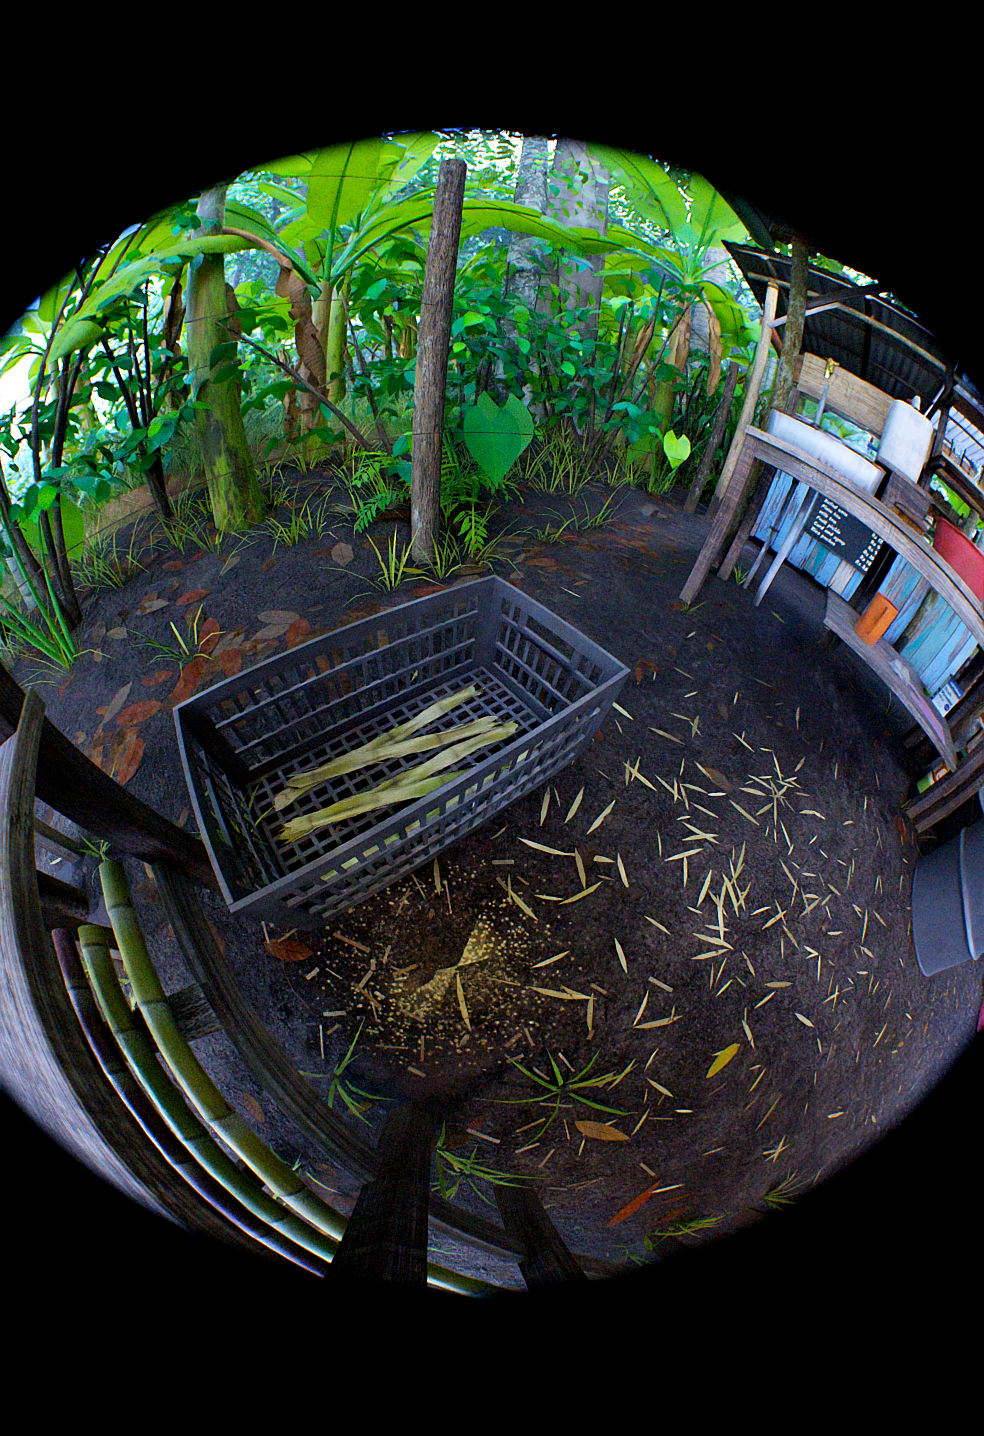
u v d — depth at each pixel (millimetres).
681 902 486
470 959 430
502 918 473
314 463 1513
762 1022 312
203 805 317
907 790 628
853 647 661
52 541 512
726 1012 344
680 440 1683
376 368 912
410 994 389
